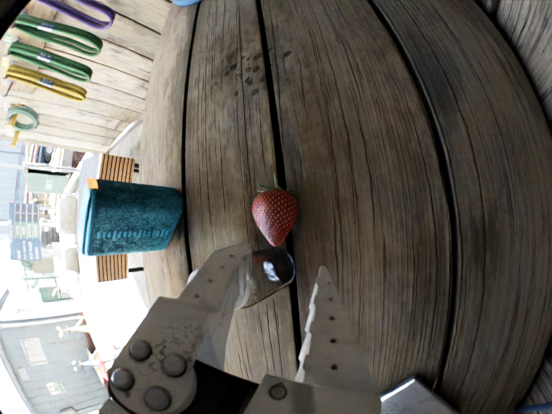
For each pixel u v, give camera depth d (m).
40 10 0.228
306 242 0.184
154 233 0.244
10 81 0.425
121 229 0.202
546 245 0.071
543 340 0.051
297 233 0.189
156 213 0.230
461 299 0.115
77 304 3.378
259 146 0.212
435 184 0.133
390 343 0.141
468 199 0.119
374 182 0.158
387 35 0.146
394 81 0.147
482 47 0.096
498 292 0.097
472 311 0.108
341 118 0.172
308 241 0.183
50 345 2.098
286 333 0.189
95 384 2.589
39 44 0.389
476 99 0.110
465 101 0.116
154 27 0.698
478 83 0.106
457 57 0.113
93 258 0.594
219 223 0.234
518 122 0.088
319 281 0.088
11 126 0.650
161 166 0.299
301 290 0.184
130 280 1.532
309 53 0.187
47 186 1.855
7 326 1.312
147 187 0.226
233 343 0.221
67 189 3.049
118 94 1.109
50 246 4.688
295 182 0.192
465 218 0.120
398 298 0.143
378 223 0.155
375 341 0.147
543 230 0.075
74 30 0.424
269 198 0.164
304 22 0.190
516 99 0.085
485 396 0.074
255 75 0.220
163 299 0.057
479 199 0.113
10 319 1.464
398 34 0.140
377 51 0.153
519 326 0.076
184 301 0.066
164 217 0.243
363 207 0.162
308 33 0.188
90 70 0.694
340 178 0.172
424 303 0.131
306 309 0.181
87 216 0.168
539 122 0.072
